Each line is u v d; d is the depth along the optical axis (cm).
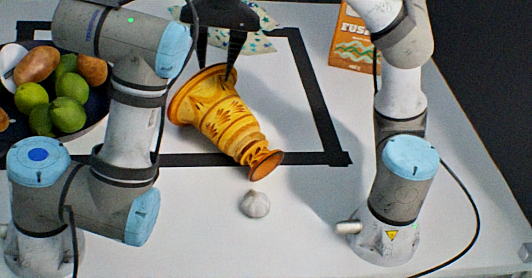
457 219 136.3
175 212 127.3
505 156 146.7
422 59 104.8
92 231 103.4
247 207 126.7
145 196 101.6
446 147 152.5
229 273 118.8
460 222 135.8
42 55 140.2
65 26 94.8
